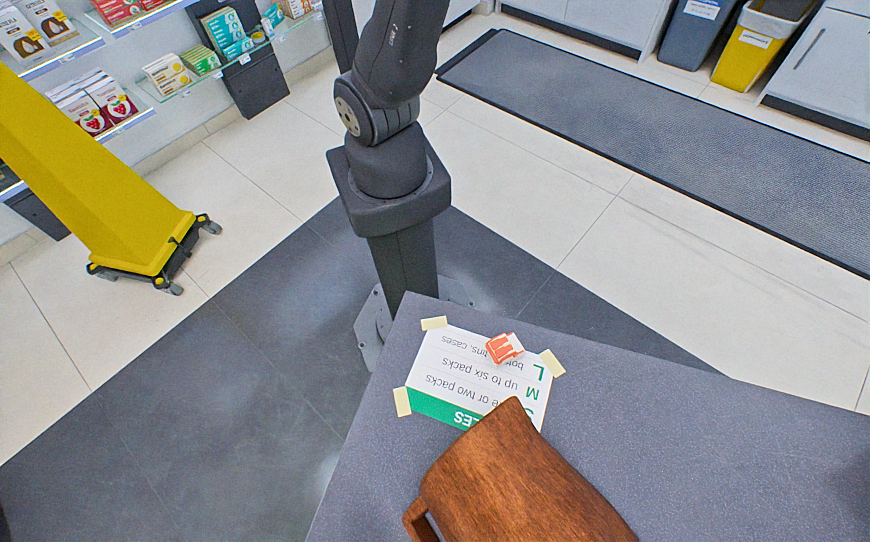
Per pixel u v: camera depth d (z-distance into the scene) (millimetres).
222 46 1907
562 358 463
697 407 426
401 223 848
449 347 478
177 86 1808
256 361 1536
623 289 1602
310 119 2291
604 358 460
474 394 447
